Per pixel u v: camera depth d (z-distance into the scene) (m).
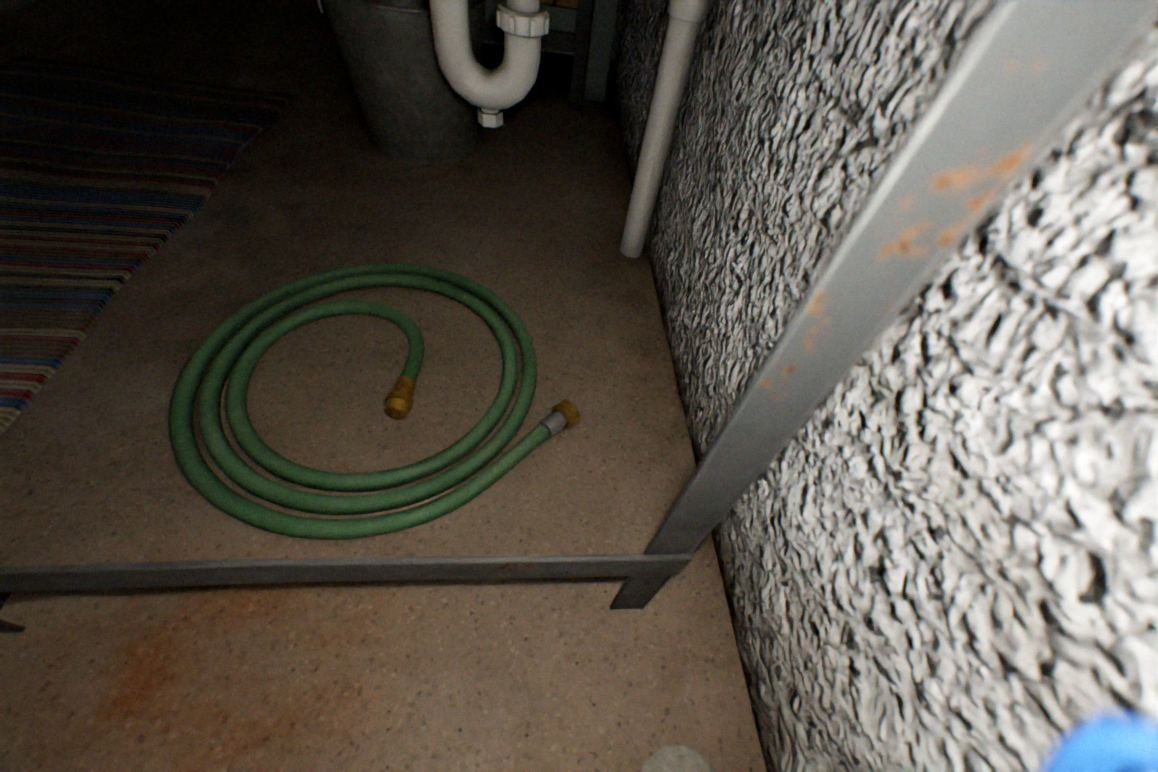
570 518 0.496
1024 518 0.193
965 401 0.219
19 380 0.501
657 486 0.534
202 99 0.927
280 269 0.674
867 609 0.273
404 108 0.813
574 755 0.371
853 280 0.141
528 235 0.807
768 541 0.391
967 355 0.217
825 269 0.139
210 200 0.750
